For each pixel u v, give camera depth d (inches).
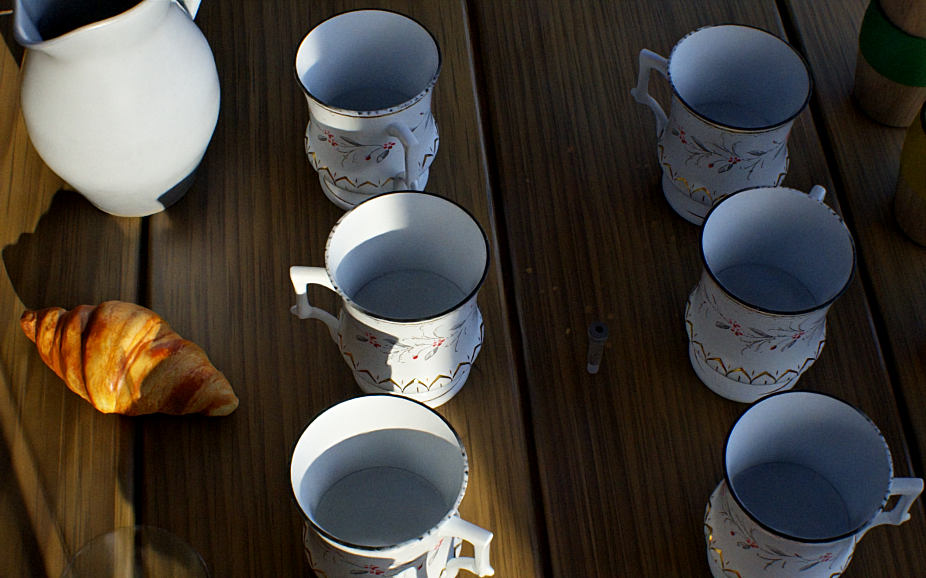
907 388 33.41
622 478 32.10
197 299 34.68
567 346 34.01
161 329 32.94
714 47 34.52
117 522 31.38
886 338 34.31
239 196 36.41
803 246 32.10
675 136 34.39
